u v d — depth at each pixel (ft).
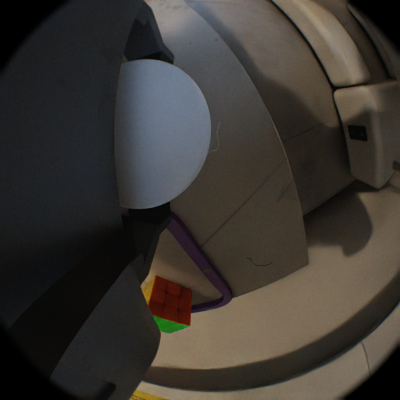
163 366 0.538
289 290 0.710
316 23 0.209
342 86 0.409
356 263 0.535
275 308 0.663
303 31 0.322
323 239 0.836
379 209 0.618
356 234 0.666
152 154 0.175
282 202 0.441
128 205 0.203
